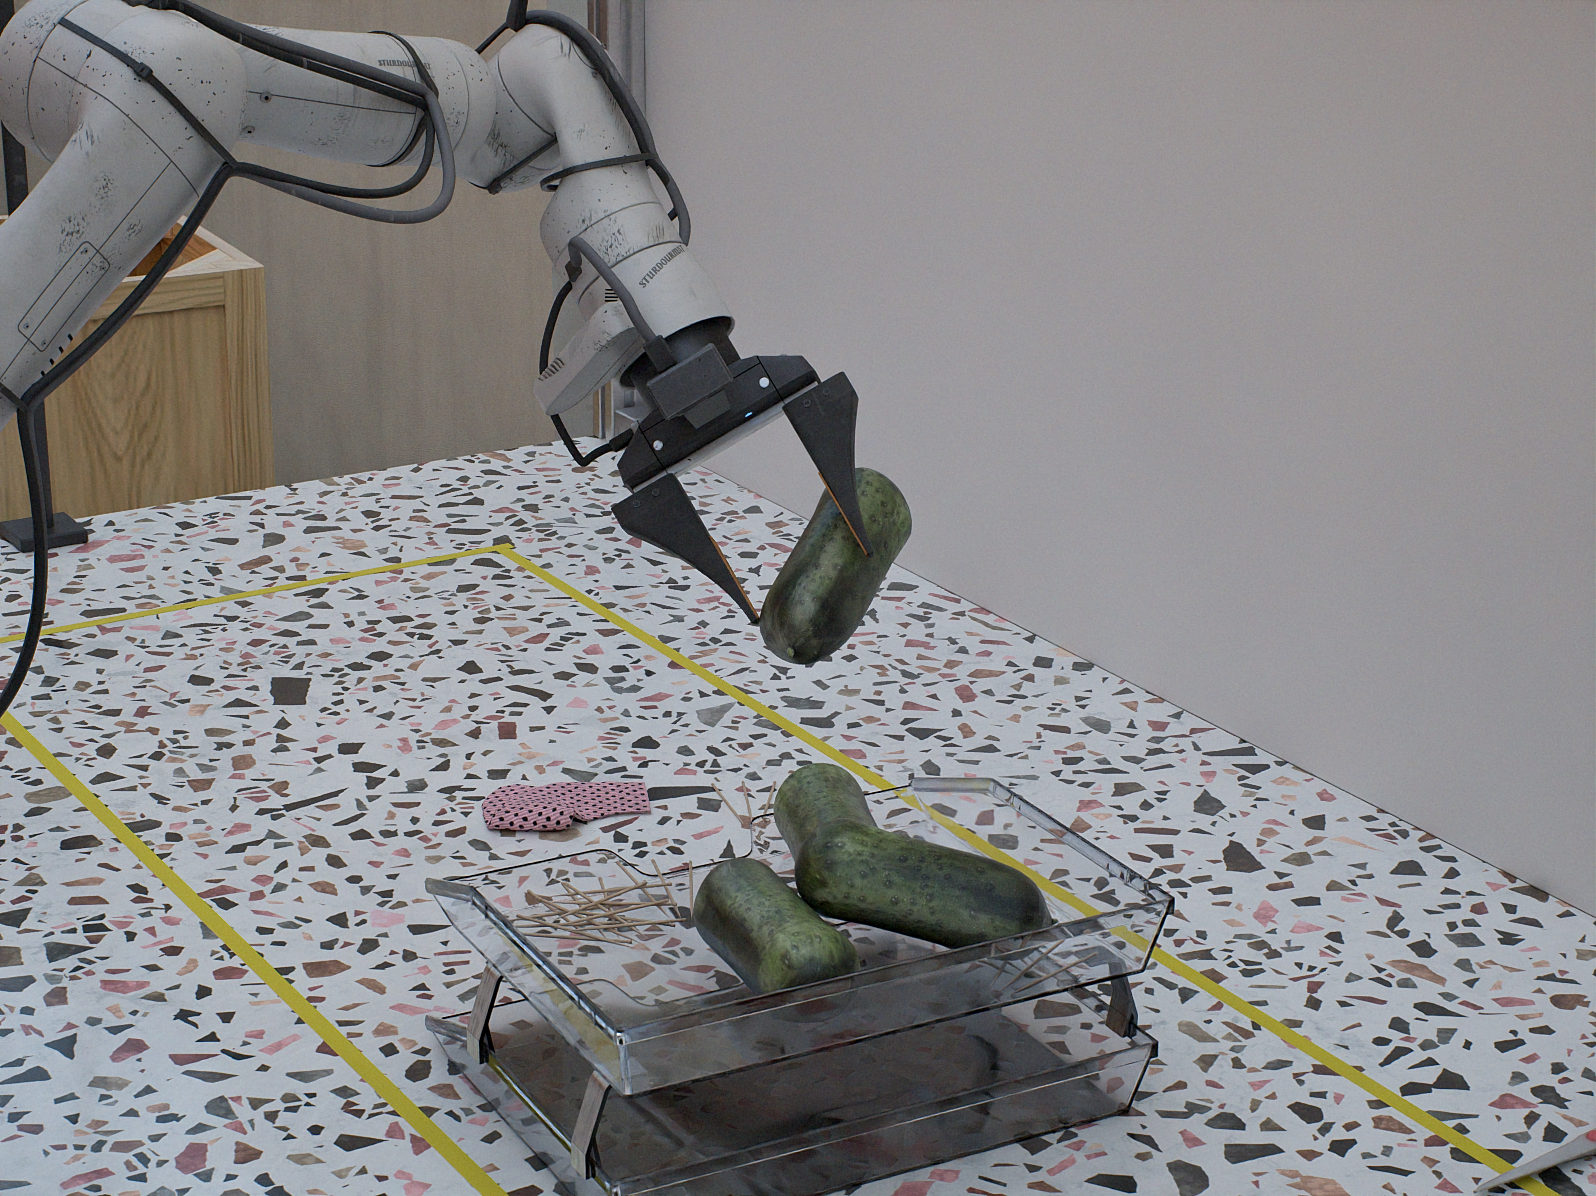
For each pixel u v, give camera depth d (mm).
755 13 2686
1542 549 1975
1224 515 2247
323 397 5289
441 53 1659
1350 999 1879
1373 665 2134
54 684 2360
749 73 2712
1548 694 1992
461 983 1889
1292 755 2227
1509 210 1948
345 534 2708
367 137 1623
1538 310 1942
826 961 1617
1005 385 2457
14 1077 1772
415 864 2054
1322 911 1997
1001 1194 1658
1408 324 2046
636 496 1700
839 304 2650
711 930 1691
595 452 1720
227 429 3610
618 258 1702
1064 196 2347
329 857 2063
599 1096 1588
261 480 3641
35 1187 1657
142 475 3577
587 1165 1593
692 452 1711
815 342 2694
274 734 2268
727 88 2749
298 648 2438
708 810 2142
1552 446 1951
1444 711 2080
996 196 2423
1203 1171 1683
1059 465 2413
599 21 2858
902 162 2529
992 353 2465
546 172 1764
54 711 2307
